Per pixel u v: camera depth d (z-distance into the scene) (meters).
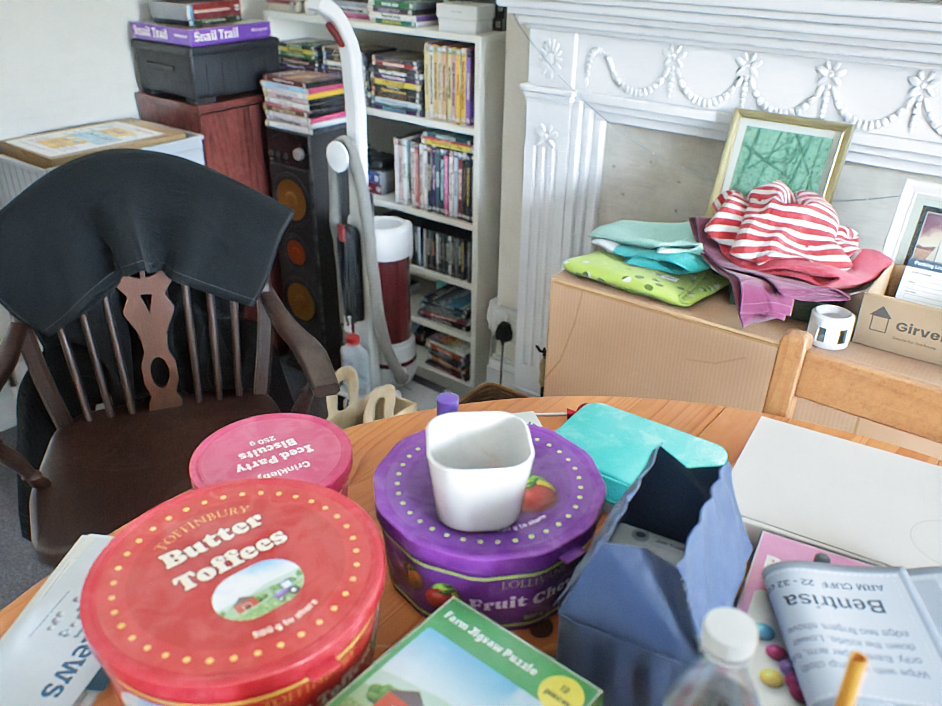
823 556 0.720
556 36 1.765
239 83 2.279
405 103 2.233
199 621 0.602
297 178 2.311
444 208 2.285
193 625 0.598
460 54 2.065
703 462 0.850
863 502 0.810
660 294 1.373
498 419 0.731
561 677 0.611
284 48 2.443
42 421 1.610
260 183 2.426
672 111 1.672
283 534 0.686
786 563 0.688
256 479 0.750
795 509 0.798
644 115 1.727
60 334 1.509
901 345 1.231
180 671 0.563
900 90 1.418
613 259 1.481
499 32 2.066
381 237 2.104
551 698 0.595
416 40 2.437
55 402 1.538
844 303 1.393
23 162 1.880
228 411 1.616
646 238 1.453
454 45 2.093
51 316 1.471
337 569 0.651
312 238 2.372
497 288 2.393
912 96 1.410
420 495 0.740
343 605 0.617
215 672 0.562
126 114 2.364
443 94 2.142
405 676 0.610
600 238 1.545
